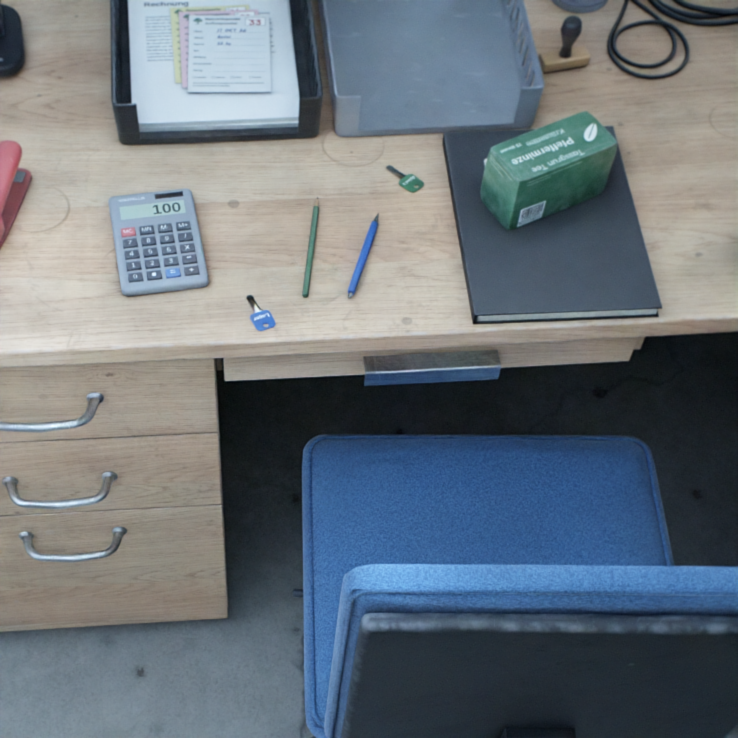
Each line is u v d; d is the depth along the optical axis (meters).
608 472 1.674
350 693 1.232
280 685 2.007
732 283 1.476
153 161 1.576
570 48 1.651
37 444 1.590
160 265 1.465
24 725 1.967
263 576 2.113
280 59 1.657
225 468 2.231
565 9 1.735
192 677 2.013
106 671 2.017
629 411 2.308
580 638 1.094
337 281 1.473
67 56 1.678
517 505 1.646
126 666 2.022
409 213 1.533
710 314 1.450
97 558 1.748
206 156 1.582
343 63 1.672
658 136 1.607
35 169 1.566
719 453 2.259
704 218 1.531
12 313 1.441
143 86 1.625
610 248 1.482
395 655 1.131
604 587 1.080
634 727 1.303
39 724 1.968
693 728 1.304
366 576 1.082
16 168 1.499
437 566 1.087
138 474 1.660
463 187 1.535
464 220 1.505
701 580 1.082
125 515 1.741
